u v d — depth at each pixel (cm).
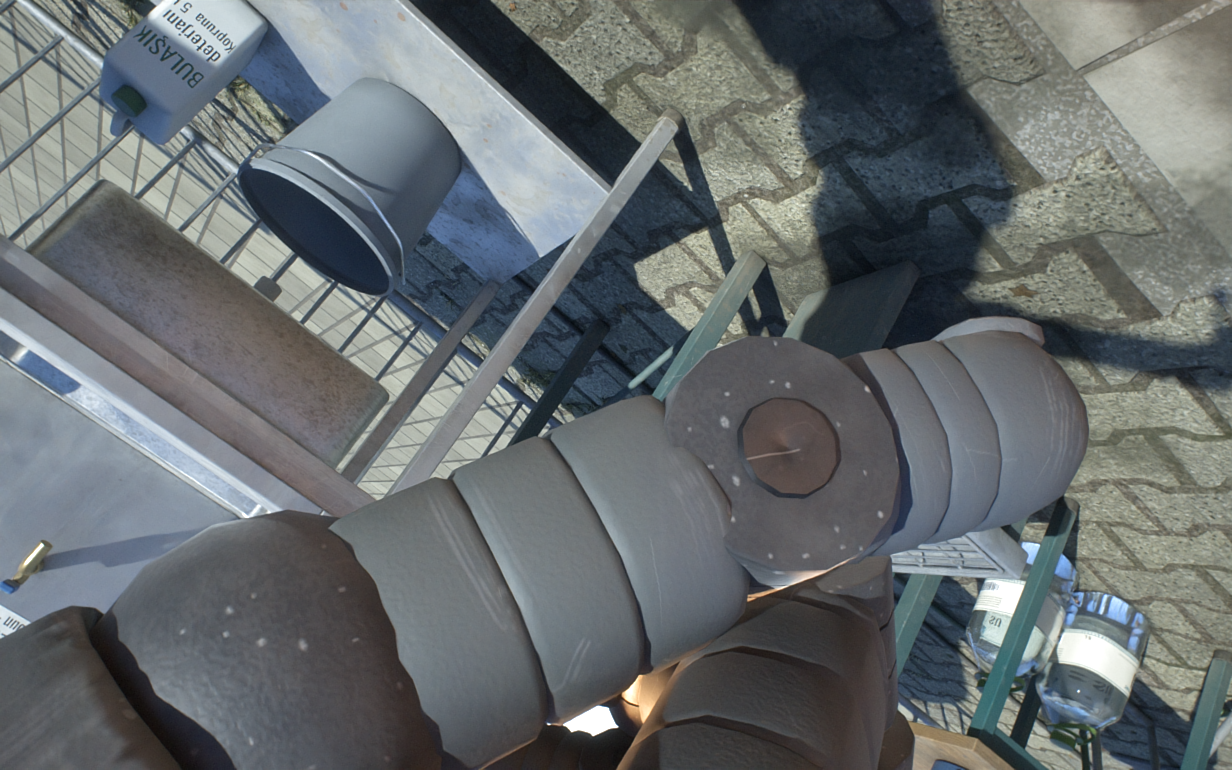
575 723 141.6
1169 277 122.8
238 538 5.2
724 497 5.8
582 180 140.2
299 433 123.3
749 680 6.4
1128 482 163.6
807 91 129.2
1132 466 159.0
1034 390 6.8
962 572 152.8
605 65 147.0
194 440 107.4
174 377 109.2
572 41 146.5
